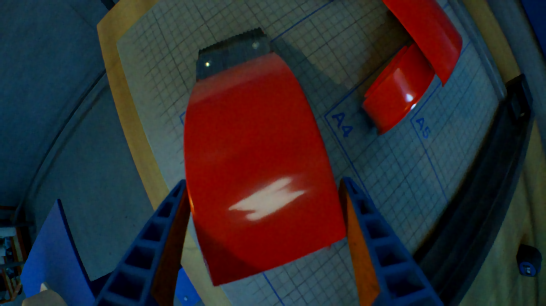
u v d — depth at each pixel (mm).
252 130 109
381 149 214
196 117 120
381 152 214
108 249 1049
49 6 569
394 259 80
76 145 1128
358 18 234
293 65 225
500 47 243
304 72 223
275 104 115
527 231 248
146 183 262
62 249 253
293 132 107
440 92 224
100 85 1182
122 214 1081
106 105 1164
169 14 233
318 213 99
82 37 876
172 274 82
